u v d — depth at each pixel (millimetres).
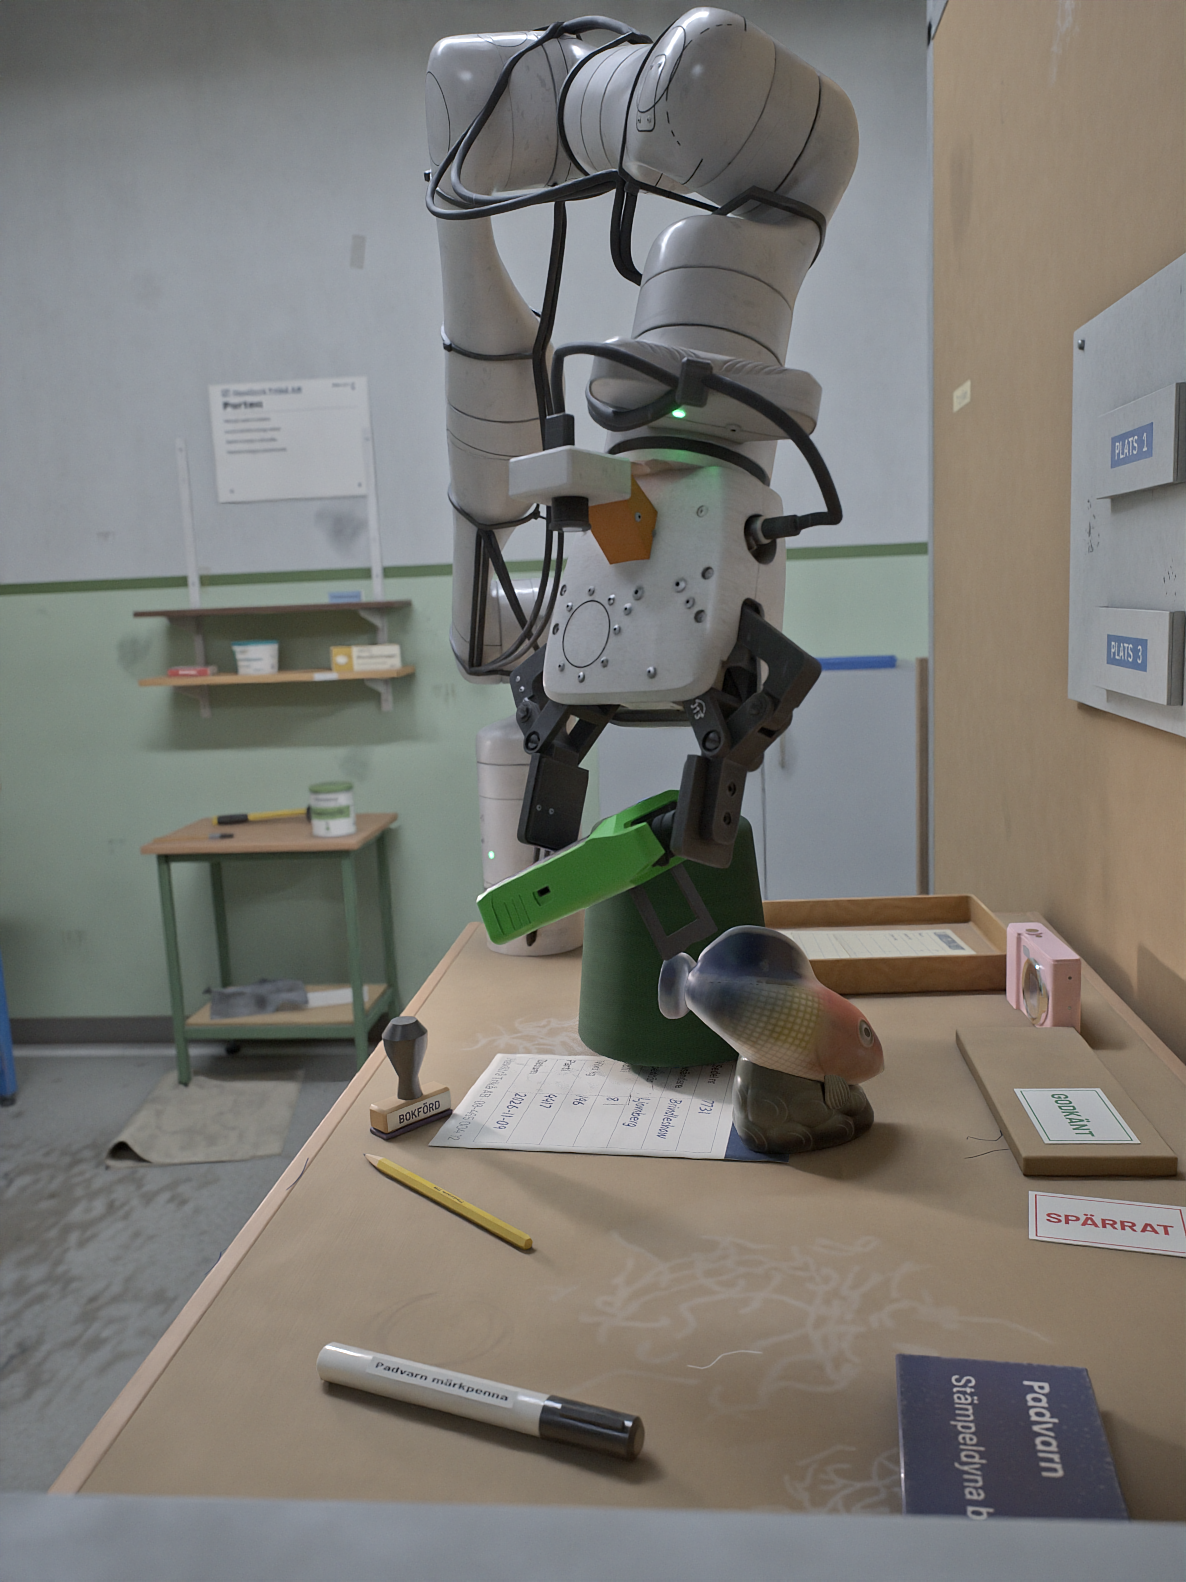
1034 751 1235
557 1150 730
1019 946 927
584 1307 571
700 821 496
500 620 1078
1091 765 1044
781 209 561
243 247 3352
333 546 3459
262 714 3554
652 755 3064
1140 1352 521
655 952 808
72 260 3398
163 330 3406
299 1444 487
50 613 3562
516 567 3423
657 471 533
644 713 577
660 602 517
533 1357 536
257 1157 2936
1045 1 1120
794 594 3368
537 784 555
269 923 3653
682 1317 560
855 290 3231
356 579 3468
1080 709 1071
